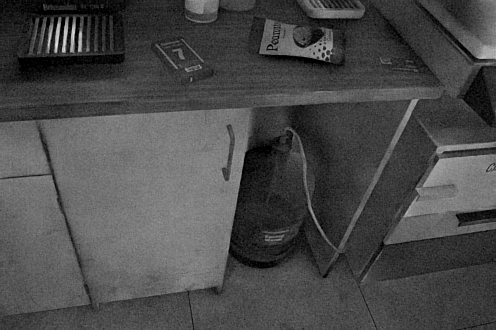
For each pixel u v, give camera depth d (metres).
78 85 0.761
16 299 1.198
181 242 1.156
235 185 1.025
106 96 0.748
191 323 1.389
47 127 0.788
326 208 1.464
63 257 1.096
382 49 0.955
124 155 0.880
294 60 0.886
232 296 1.467
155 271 1.238
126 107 0.755
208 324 1.392
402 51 0.959
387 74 0.887
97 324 1.356
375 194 1.323
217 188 1.020
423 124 1.079
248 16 0.995
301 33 0.897
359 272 1.465
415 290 1.551
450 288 1.570
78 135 0.817
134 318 1.381
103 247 1.100
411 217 1.211
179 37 0.870
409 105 0.973
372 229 1.358
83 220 1.005
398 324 1.455
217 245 1.203
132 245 1.120
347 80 0.856
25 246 1.032
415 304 1.512
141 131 0.843
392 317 1.470
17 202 0.916
